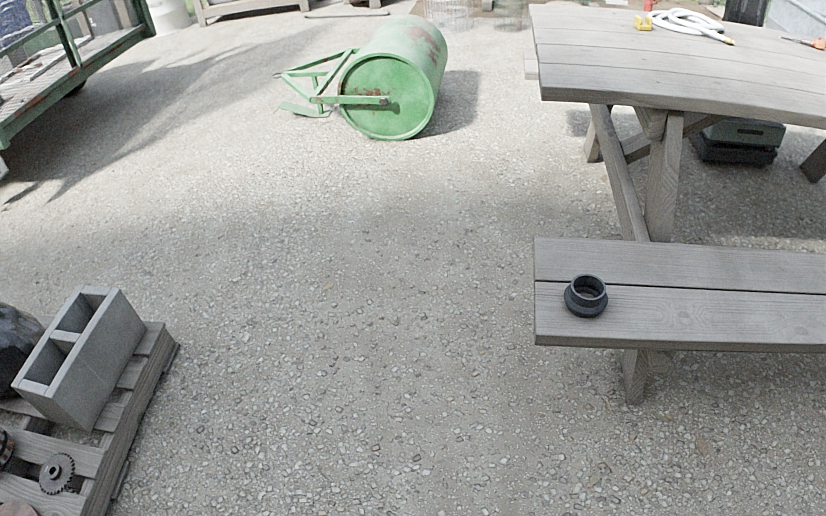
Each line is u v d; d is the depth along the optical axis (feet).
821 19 6.983
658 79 3.291
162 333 4.682
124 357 4.251
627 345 2.951
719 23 4.471
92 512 3.367
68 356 3.605
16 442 3.646
